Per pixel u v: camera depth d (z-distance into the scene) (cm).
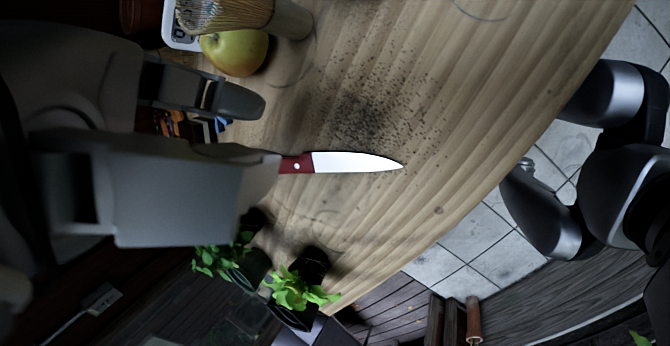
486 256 93.5
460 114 13.0
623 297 28.7
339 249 27.3
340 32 13.8
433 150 15.5
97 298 34.4
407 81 13.7
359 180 20.5
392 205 20.1
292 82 18.2
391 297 149.5
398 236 21.7
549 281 67.9
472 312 99.8
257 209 31.7
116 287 41.7
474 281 104.7
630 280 28.5
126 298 49.6
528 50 8.1
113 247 38.7
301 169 21.9
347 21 13.0
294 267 26.1
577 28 5.4
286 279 24.5
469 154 14.1
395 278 136.4
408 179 18.0
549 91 8.6
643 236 6.7
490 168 13.7
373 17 12.1
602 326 38.0
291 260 34.8
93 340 36.8
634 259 29.6
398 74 13.8
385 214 21.1
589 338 42.8
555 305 57.5
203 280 104.7
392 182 18.9
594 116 11.7
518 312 76.4
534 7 6.4
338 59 15.2
